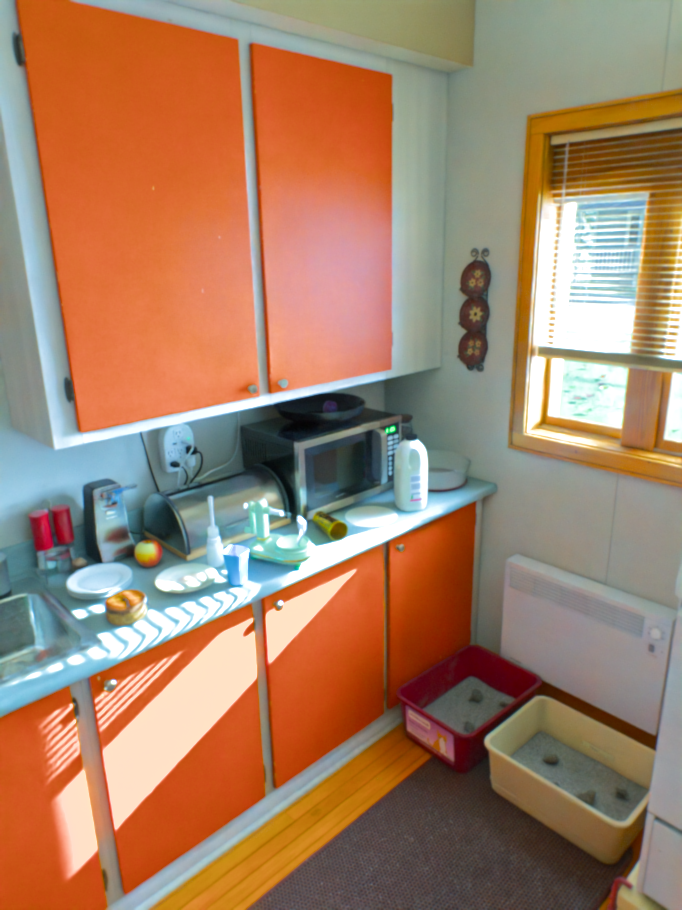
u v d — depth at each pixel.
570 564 2.394
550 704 2.340
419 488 2.278
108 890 1.736
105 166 1.550
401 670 2.433
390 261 2.271
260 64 1.773
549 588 2.388
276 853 1.972
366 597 2.201
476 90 2.247
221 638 1.801
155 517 2.062
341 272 2.127
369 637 2.258
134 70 1.550
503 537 2.588
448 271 2.497
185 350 1.795
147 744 1.702
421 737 2.332
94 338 1.616
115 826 1.686
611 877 1.865
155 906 1.820
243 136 1.783
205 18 1.662
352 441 2.292
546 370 2.409
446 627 2.587
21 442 1.869
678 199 1.922
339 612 2.121
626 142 1.994
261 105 1.801
